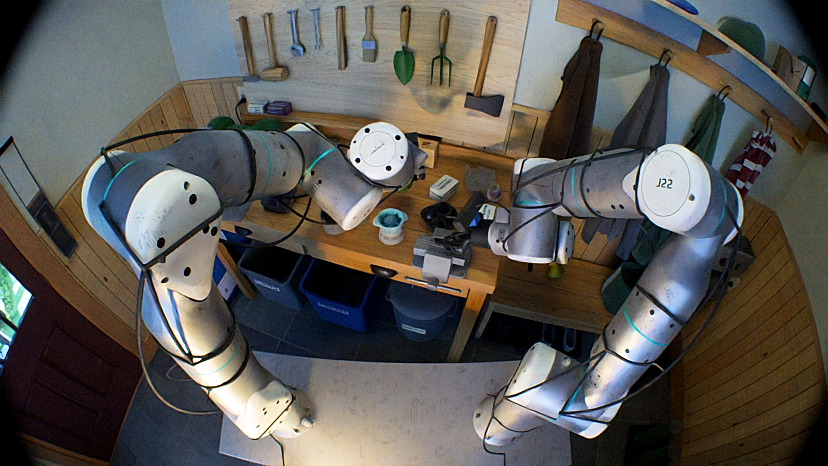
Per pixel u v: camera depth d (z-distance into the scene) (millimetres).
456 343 1491
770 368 719
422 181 1285
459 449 760
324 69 1185
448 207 1142
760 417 658
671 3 500
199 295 270
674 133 958
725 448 799
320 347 1770
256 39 1117
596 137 1113
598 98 1002
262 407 437
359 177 571
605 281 1443
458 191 1256
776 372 668
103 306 1177
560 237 688
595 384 438
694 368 1364
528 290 1501
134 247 191
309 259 1836
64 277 890
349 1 937
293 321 1860
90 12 613
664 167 293
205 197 241
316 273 1745
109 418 1135
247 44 1109
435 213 1126
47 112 621
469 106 1112
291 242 1221
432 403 845
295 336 1802
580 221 1450
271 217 1157
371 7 937
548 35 896
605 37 820
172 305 252
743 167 786
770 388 670
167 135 1461
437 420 814
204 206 242
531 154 1276
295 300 1791
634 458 1239
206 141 318
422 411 830
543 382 462
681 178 268
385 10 943
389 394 858
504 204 1221
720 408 985
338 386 866
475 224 840
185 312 264
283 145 450
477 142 1274
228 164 339
